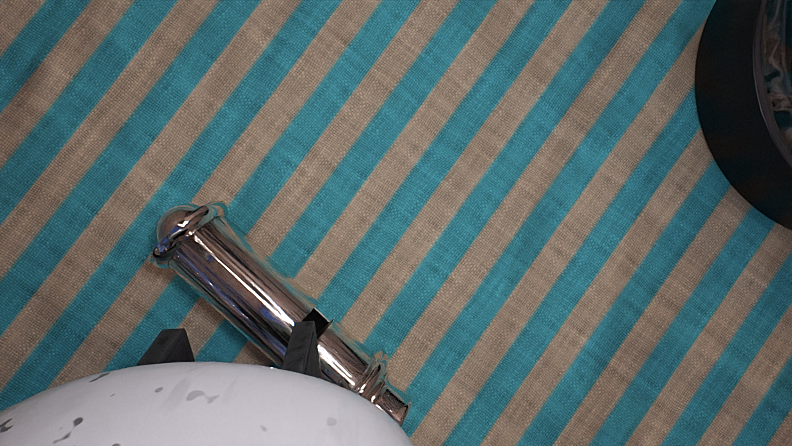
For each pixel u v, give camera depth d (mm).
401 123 130
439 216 130
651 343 134
